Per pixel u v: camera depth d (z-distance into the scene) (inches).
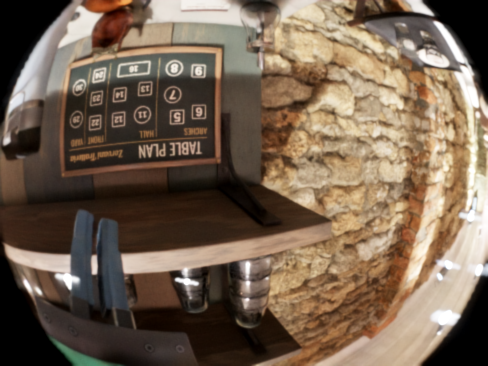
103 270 3.50
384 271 43.02
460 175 67.00
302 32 22.95
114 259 3.85
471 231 99.77
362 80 27.55
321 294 34.58
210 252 10.76
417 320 50.69
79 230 3.67
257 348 16.37
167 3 11.84
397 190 35.86
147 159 17.45
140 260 9.51
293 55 23.90
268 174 24.29
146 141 17.12
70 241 9.13
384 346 44.98
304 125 26.14
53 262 7.51
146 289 19.82
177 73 16.80
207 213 14.61
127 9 10.00
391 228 39.15
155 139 17.38
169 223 12.85
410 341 41.24
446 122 49.61
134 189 17.83
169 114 17.37
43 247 7.59
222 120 19.09
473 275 48.34
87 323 2.14
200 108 18.21
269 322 20.17
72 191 15.53
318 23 23.94
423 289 65.24
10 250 5.29
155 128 17.19
